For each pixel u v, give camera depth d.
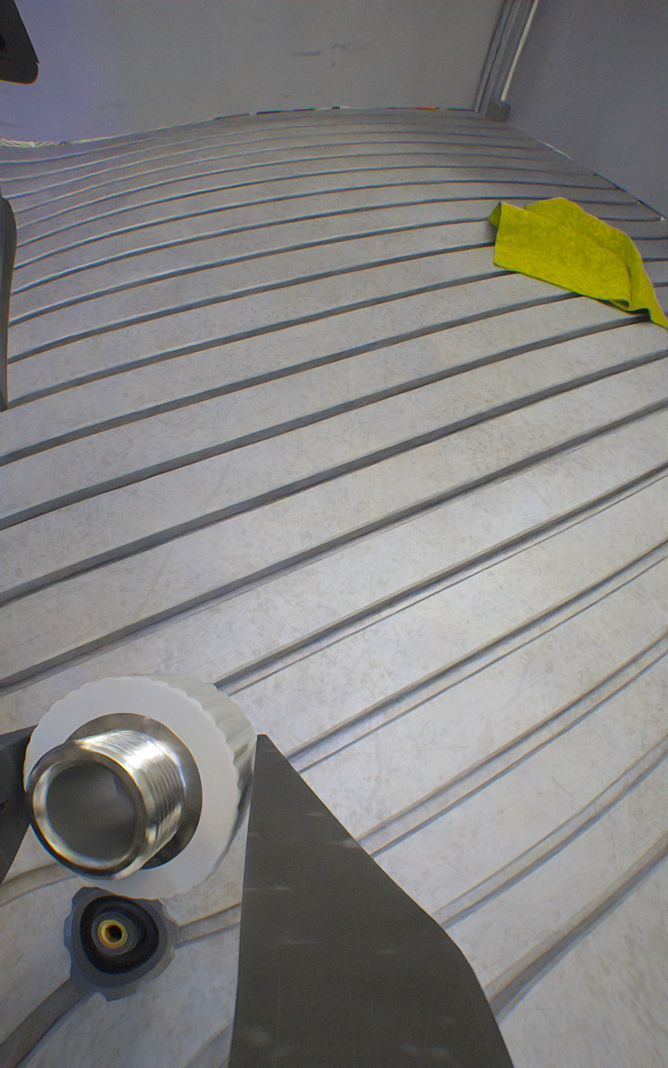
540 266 0.481
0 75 0.122
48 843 0.070
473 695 0.265
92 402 0.340
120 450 0.322
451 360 0.395
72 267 0.417
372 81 0.701
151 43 0.560
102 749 0.074
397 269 0.451
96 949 0.180
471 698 0.265
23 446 0.318
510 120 0.792
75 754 0.073
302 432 0.344
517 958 0.200
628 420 0.397
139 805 0.071
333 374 0.375
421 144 0.641
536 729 0.272
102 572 0.280
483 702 0.264
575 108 0.699
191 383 0.357
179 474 0.317
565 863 0.226
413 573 0.298
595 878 0.221
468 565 0.316
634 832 0.233
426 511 0.336
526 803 0.241
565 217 0.502
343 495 0.321
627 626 0.294
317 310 0.411
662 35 0.623
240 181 0.518
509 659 0.277
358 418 0.355
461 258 0.472
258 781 0.079
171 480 0.314
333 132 0.634
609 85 0.661
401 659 0.271
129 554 0.300
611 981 0.200
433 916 0.221
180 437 0.332
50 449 0.317
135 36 0.552
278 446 0.336
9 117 0.556
